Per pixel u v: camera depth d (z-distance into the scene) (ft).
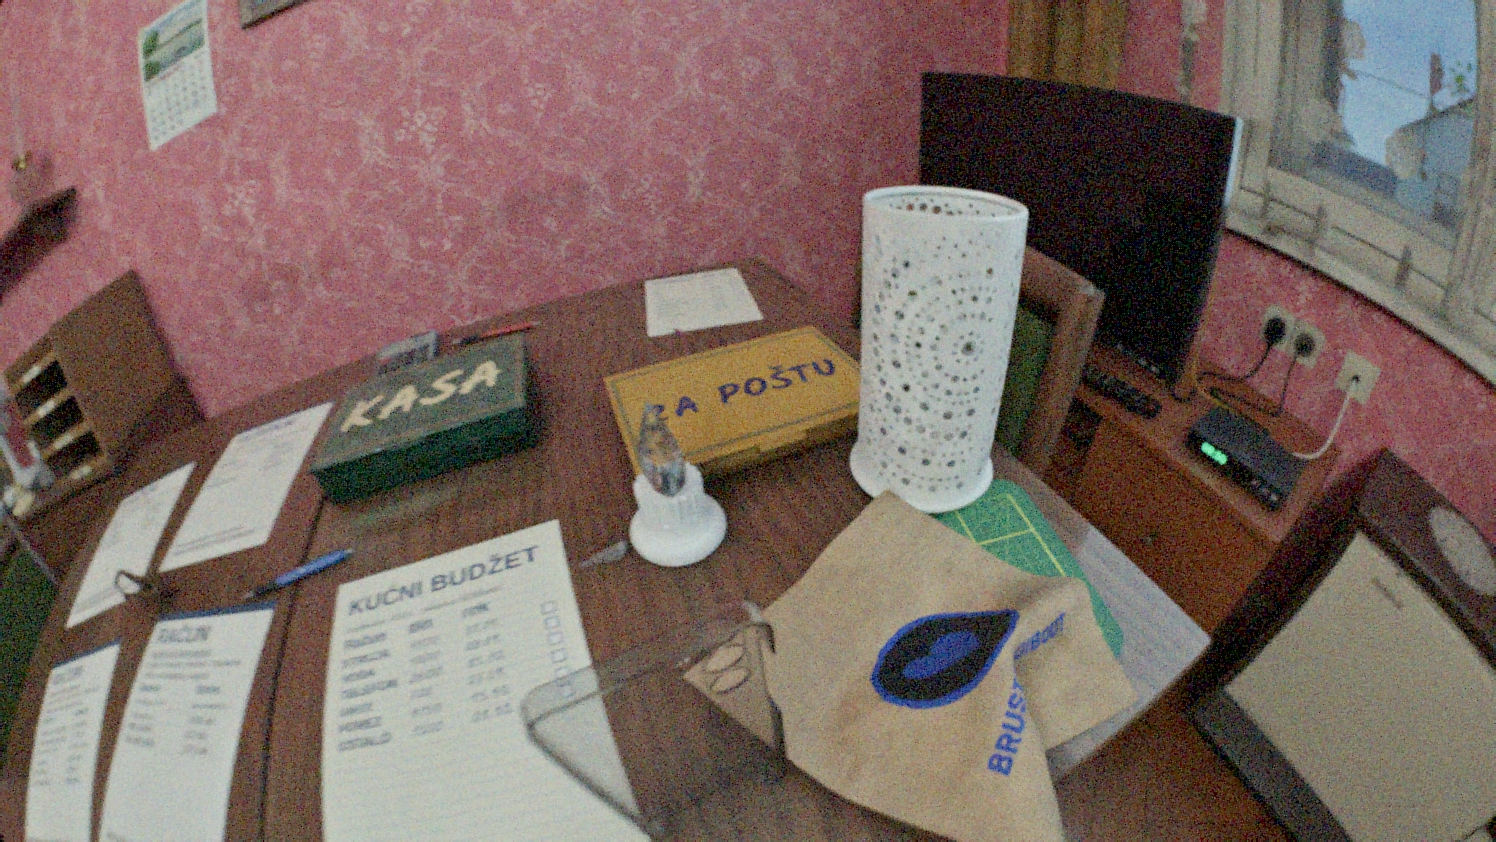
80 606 0.746
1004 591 1.035
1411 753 0.944
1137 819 2.231
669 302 2.465
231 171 2.008
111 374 1.552
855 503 1.345
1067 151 2.495
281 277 2.569
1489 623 0.699
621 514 1.343
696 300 2.464
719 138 3.482
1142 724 2.773
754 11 3.030
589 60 2.829
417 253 3.007
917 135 4.044
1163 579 2.358
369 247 2.817
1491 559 0.909
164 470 1.520
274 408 1.929
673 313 2.355
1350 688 1.434
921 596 1.063
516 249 3.318
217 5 1.307
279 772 0.642
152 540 1.128
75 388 1.187
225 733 0.662
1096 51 2.302
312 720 0.772
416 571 1.163
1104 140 2.240
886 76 3.652
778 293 2.489
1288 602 1.883
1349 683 1.445
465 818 0.678
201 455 1.619
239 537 1.207
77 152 1.012
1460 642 0.825
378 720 0.811
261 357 2.728
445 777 0.738
